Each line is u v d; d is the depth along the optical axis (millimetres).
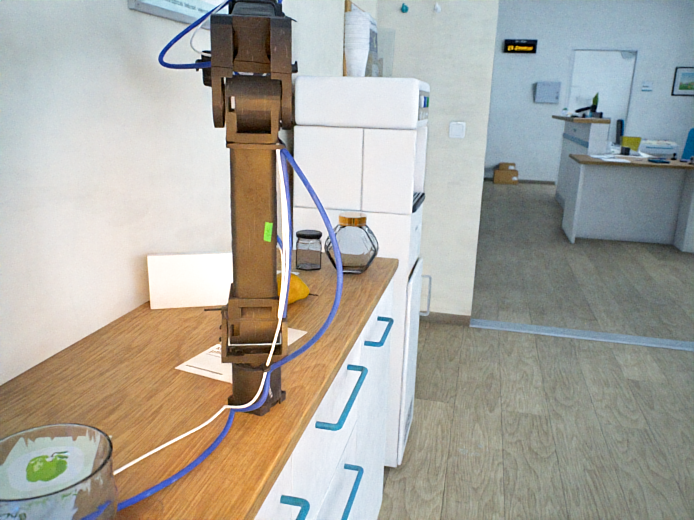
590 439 2169
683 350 3006
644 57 8571
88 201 917
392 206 1712
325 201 1754
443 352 2888
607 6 8514
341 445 1009
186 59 1169
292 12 1744
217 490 580
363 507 1316
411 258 1852
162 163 1117
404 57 2970
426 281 3239
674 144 8332
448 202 3103
